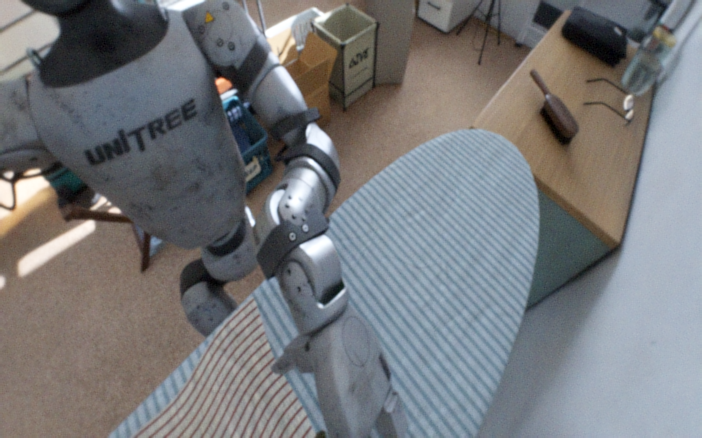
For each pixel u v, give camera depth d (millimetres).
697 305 280
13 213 1446
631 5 1801
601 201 574
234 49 319
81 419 983
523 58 2395
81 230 1413
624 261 495
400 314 390
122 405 1023
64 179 865
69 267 1303
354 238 449
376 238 451
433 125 1901
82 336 1143
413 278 418
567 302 634
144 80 276
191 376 339
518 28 2509
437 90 2104
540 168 618
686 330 278
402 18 1779
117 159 289
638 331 358
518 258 437
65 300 1218
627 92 792
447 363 358
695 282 301
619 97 776
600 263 585
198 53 307
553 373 512
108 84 260
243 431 313
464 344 371
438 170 527
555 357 540
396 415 253
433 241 450
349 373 212
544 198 619
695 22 740
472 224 468
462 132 585
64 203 910
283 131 354
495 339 374
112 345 1135
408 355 363
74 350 1110
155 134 300
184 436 307
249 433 313
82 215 950
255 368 348
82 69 248
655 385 280
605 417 327
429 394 340
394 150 1771
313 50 1721
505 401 631
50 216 1449
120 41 260
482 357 362
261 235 236
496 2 2551
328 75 1664
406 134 1848
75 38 242
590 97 767
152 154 308
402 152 1764
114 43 258
